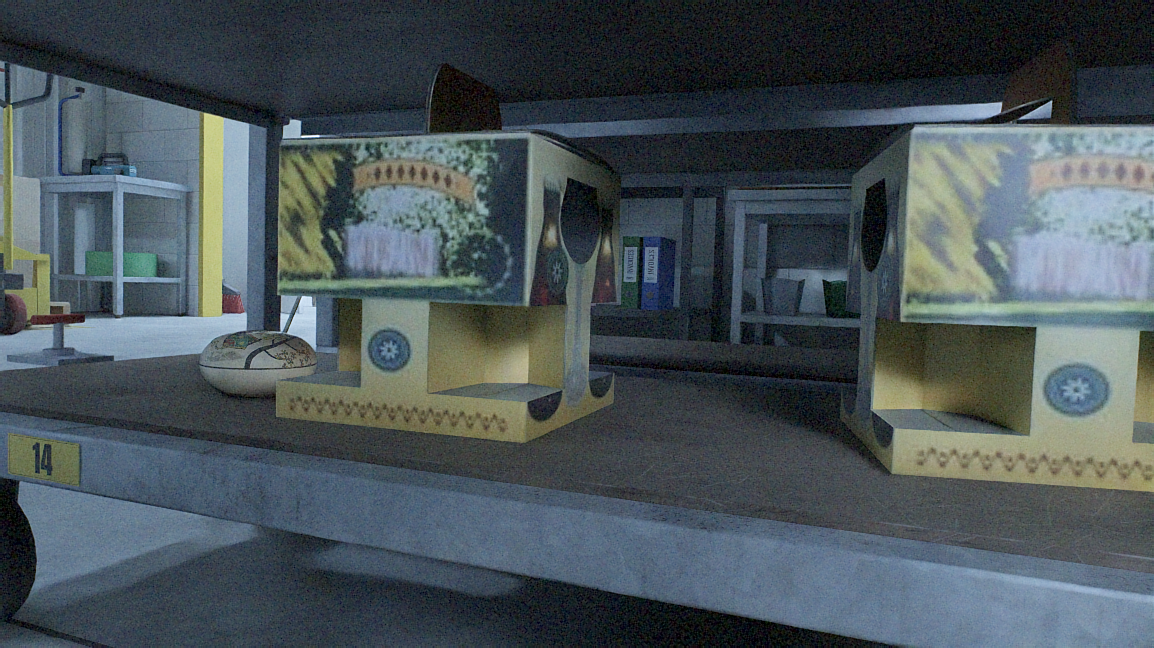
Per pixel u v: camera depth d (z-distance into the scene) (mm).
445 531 442
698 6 641
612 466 487
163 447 526
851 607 362
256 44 790
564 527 415
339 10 679
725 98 930
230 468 501
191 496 514
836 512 403
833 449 560
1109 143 462
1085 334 469
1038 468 476
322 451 517
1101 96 790
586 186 742
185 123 5231
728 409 725
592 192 740
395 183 573
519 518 425
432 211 563
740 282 3268
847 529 395
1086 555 357
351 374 669
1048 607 332
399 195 572
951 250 479
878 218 681
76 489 555
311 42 777
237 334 711
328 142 590
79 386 737
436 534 445
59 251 5251
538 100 997
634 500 437
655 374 1072
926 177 479
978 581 342
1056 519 403
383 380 582
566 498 434
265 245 1159
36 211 3908
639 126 1068
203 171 5181
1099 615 326
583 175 633
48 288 3838
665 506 425
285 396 611
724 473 478
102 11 703
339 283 591
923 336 571
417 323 571
